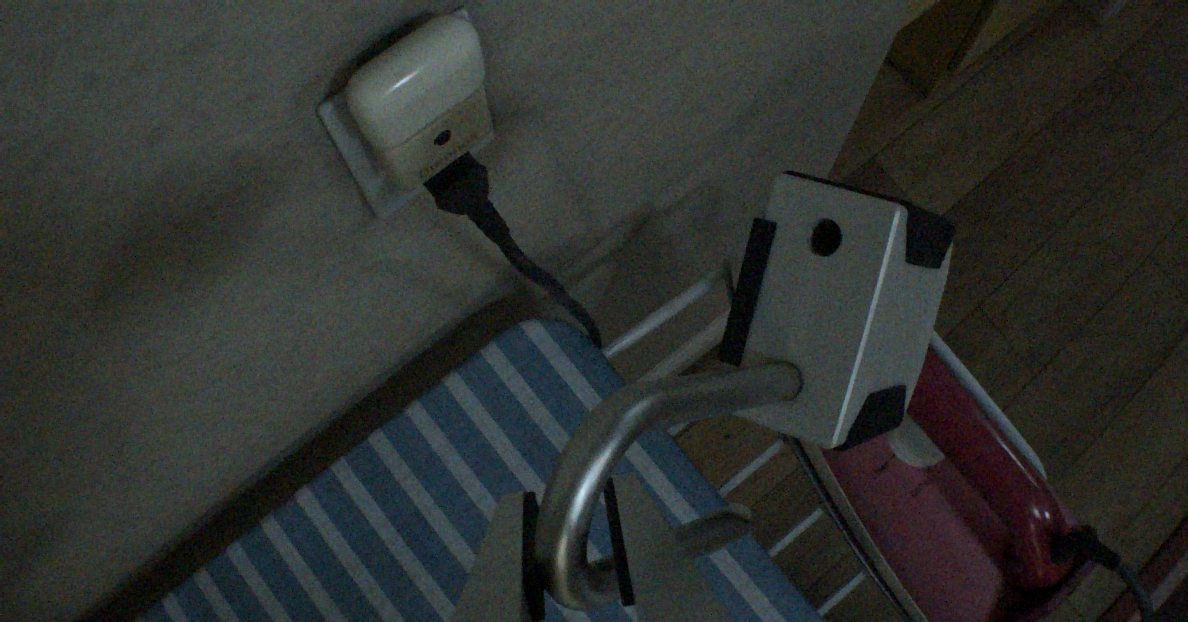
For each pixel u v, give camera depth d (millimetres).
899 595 573
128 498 520
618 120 580
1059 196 1602
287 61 326
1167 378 1516
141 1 251
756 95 714
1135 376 1517
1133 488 1466
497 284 672
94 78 261
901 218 202
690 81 604
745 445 1489
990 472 475
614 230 752
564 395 618
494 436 611
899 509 541
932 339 645
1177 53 1692
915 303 234
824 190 208
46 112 256
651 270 932
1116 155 1626
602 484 147
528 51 440
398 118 342
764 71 681
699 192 825
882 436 545
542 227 642
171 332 416
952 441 484
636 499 166
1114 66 1678
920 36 1543
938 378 489
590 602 156
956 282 1559
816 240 217
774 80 713
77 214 305
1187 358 1525
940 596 537
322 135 381
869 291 204
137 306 379
